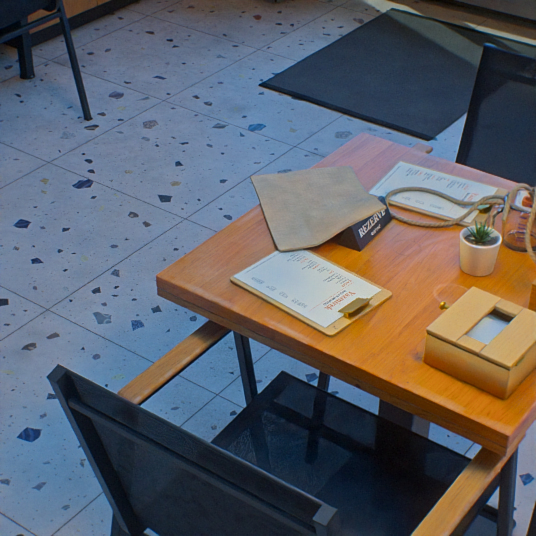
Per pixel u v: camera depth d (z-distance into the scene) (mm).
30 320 3097
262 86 4341
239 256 2023
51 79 4384
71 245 3409
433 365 1764
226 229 2097
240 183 3727
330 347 1807
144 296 3193
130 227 3496
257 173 3783
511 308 1784
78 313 3125
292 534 1516
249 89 4324
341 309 1874
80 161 3843
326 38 4740
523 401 1702
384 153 2347
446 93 4293
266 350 2994
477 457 1733
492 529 2452
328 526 1373
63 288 3223
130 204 3611
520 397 1709
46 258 3350
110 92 4292
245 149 3923
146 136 3998
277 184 2226
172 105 4204
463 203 2151
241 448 2049
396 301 1912
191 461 1517
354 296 1910
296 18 4921
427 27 4831
